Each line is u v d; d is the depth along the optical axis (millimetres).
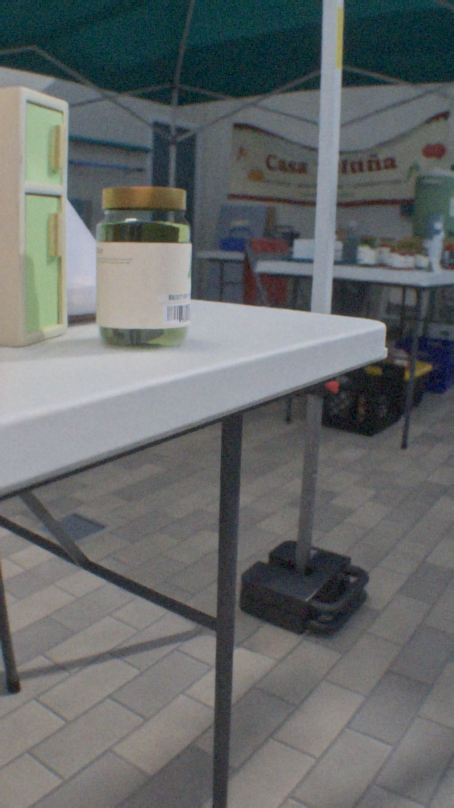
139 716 1050
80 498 1988
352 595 1333
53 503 1938
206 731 1022
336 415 2803
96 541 1709
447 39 3459
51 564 1568
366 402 2700
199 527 1825
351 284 6072
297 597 1299
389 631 1331
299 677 1177
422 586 1520
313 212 6208
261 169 4529
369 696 1119
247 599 1377
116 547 1681
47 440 332
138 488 2091
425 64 3738
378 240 5874
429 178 3488
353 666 1211
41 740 968
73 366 427
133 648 1250
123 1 3421
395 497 2080
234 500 667
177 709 1075
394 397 2951
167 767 933
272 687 1146
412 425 2923
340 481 2213
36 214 490
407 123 5448
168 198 472
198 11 3718
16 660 1176
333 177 1184
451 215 3519
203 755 964
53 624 1312
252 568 1415
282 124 6189
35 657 1193
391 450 2559
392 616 1390
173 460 2368
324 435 2733
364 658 1237
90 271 634
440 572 1588
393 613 1402
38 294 511
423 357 3577
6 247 472
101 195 5692
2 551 1614
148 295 479
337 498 2064
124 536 1748
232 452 651
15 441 314
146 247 469
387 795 875
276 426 2842
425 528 1848
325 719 1057
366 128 5689
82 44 3857
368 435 2735
